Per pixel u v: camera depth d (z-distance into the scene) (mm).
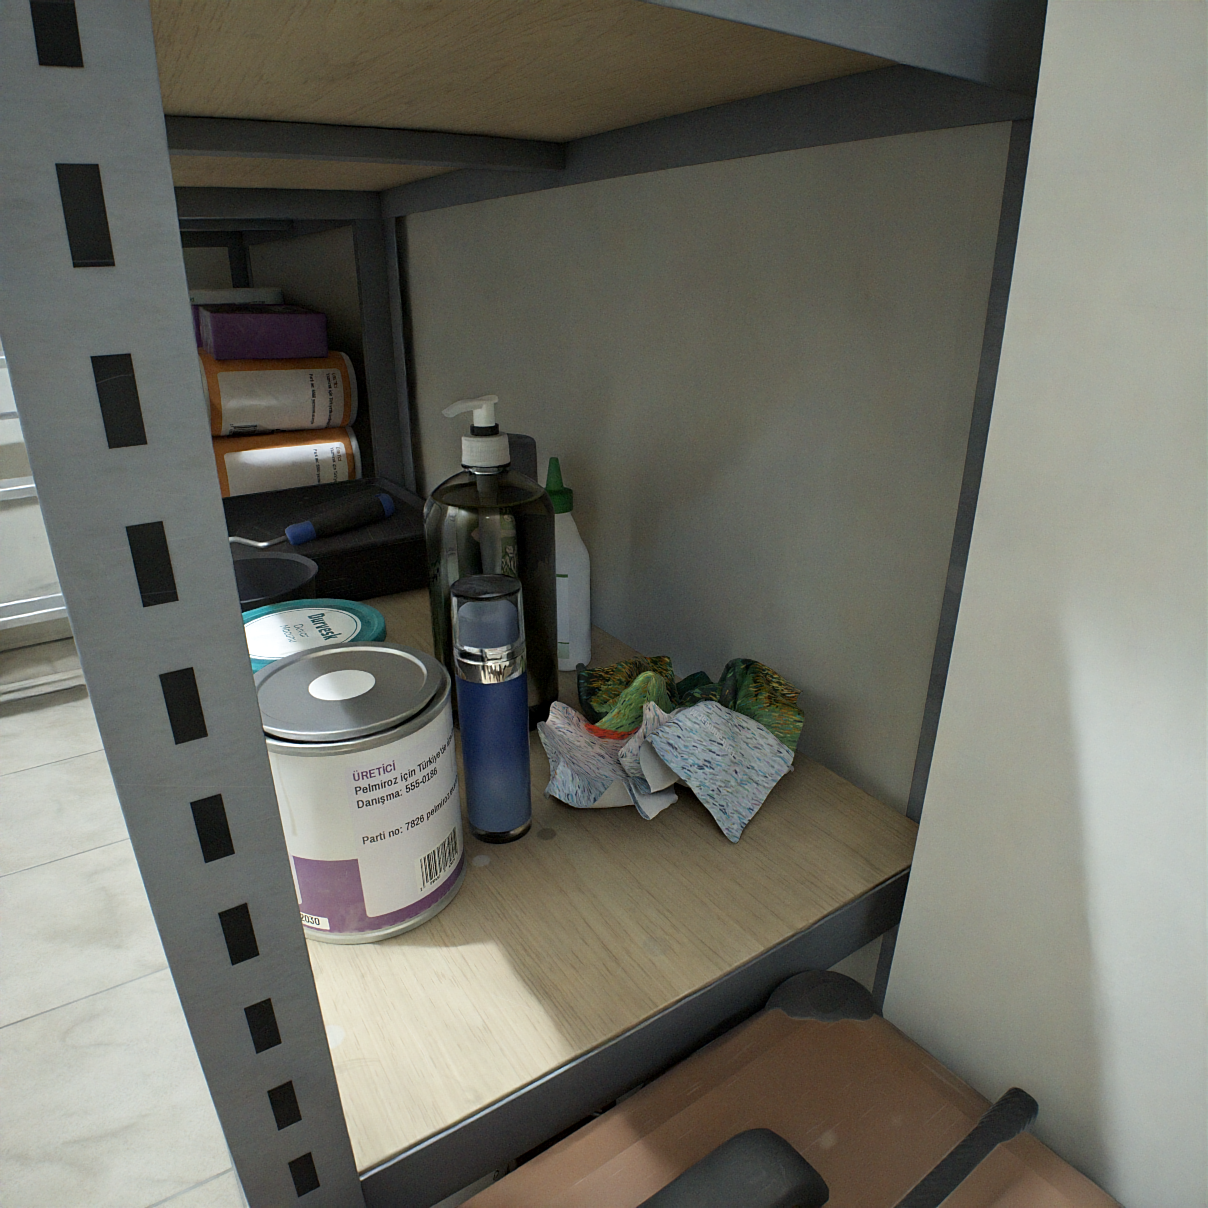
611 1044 353
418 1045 349
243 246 1726
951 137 404
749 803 492
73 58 149
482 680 435
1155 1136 294
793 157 491
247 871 227
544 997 374
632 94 477
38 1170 777
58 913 1122
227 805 217
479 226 849
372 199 1005
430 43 365
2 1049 909
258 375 1077
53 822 1316
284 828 381
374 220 1017
